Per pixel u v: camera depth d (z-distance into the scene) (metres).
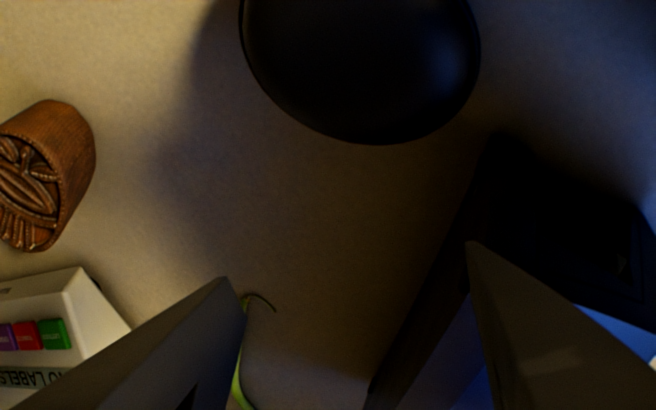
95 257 0.340
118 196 0.289
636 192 0.155
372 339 0.291
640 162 0.145
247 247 0.279
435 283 0.208
